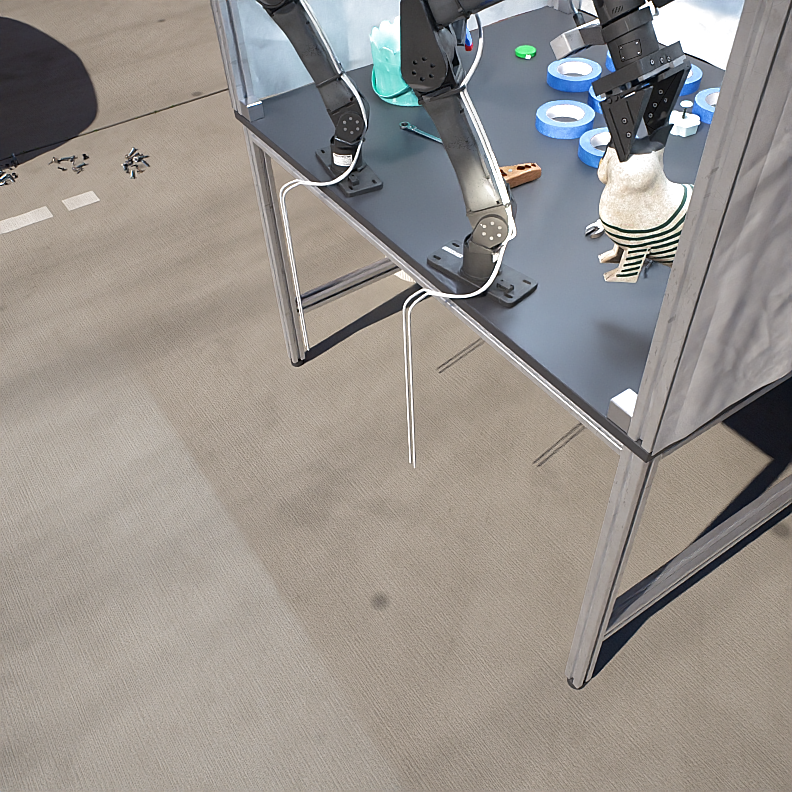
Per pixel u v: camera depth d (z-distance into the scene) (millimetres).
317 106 1752
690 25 1817
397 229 1406
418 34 1003
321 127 1684
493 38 1968
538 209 1432
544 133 1619
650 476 1106
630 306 1232
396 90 1713
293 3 1303
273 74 1769
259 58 1732
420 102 1081
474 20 1996
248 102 1699
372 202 1472
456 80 1056
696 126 1582
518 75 1818
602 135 1567
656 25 1894
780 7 631
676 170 1503
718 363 959
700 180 766
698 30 1808
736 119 715
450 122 1095
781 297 954
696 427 1046
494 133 1635
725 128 722
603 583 1299
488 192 1158
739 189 743
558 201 1447
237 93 1700
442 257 1325
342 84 1405
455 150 1124
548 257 1330
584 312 1226
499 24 2027
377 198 1480
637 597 1507
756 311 936
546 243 1358
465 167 1140
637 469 1078
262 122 1710
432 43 1007
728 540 1578
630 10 949
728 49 1758
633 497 1118
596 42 999
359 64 1877
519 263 1322
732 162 727
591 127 1618
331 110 1434
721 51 1775
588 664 1543
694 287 832
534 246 1353
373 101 1758
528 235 1377
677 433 1024
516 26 2013
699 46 1823
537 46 1923
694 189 777
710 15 1768
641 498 1143
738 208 763
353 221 1511
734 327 924
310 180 1568
